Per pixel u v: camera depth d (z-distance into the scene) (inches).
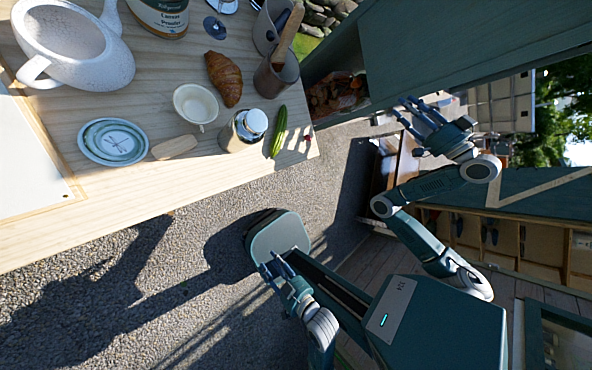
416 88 28.10
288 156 22.30
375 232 87.26
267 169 20.46
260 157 19.92
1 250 9.99
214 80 15.93
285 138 22.04
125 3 13.19
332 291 31.24
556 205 67.97
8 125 9.72
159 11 12.08
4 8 10.10
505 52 20.54
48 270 28.77
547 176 79.74
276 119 21.24
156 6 11.71
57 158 10.80
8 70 9.98
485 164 15.82
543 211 68.26
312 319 17.74
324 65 50.36
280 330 56.15
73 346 30.33
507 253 103.65
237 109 18.34
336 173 73.49
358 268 68.78
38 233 10.76
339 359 43.02
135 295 35.21
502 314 15.41
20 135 9.95
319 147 67.41
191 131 15.77
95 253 31.95
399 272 61.92
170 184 14.81
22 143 9.99
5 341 26.35
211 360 43.70
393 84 30.99
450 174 18.39
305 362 62.49
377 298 21.19
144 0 11.36
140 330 35.64
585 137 1427.25
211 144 16.78
